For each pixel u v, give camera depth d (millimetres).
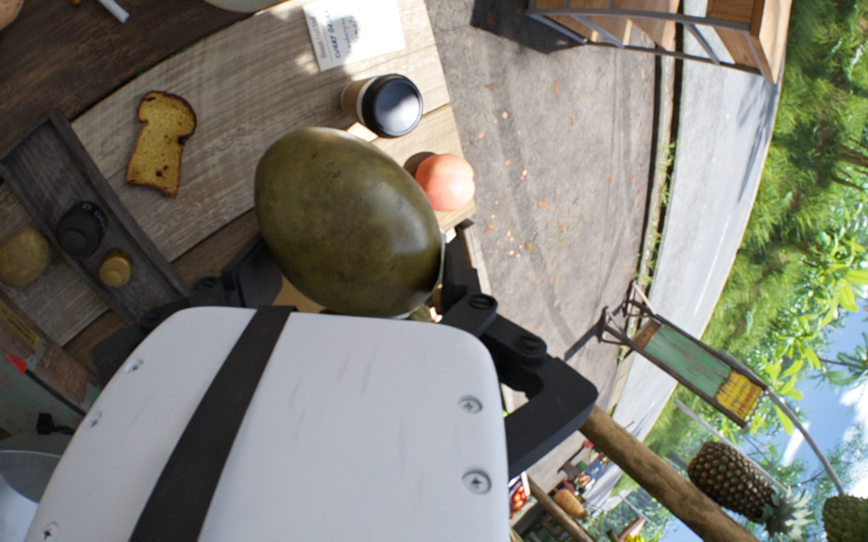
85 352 328
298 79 354
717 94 2788
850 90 4681
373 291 138
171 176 315
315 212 123
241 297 130
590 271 2791
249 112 342
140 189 307
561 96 1719
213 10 269
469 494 55
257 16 297
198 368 72
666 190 2978
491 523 52
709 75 2518
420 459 60
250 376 69
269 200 126
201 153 331
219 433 53
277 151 128
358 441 61
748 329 10076
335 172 122
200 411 57
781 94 4962
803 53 4198
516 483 1781
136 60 250
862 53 3982
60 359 280
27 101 196
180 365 72
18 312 241
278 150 128
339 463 56
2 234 222
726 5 723
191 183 339
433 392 75
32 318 271
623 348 4298
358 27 358
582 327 3239
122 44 234
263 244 145
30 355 235
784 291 9787
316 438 60
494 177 1722
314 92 371
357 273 131
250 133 353
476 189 1693
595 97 1873
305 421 63
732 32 804
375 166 129
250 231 403
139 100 269
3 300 223
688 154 2877
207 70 296
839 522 230
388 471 57
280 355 79
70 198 255
